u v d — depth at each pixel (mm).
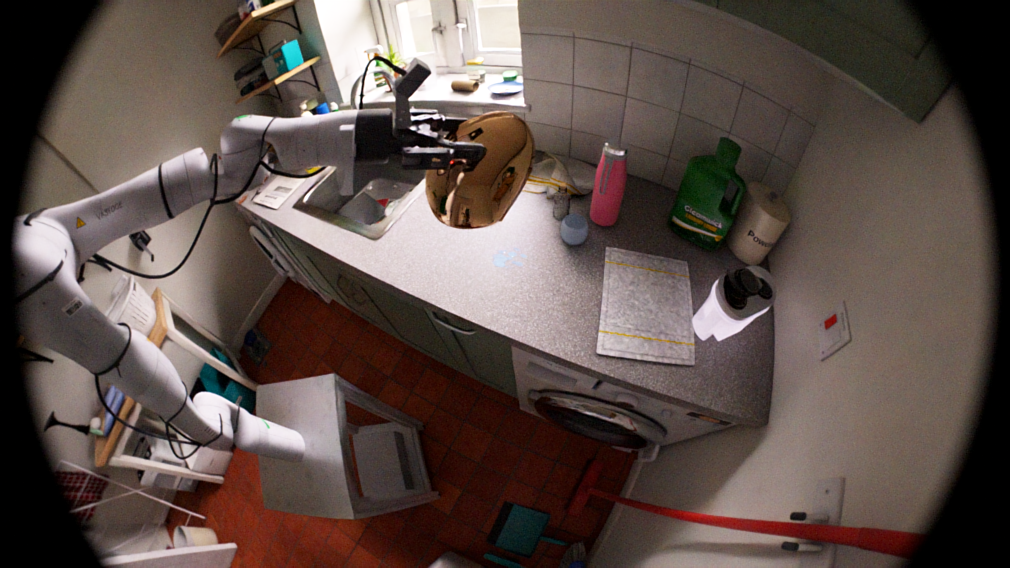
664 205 753
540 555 893
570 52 613
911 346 97
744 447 433
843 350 236
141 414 623
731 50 382
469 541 952
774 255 590
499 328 580
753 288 388
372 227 771
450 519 1021
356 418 1316
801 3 104
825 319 305
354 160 317
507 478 1139
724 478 439
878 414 120
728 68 425
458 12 838
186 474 668
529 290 625
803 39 138
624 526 791
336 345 1567
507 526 993
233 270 1410
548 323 579
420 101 926
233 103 965
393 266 688
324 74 961
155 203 136
